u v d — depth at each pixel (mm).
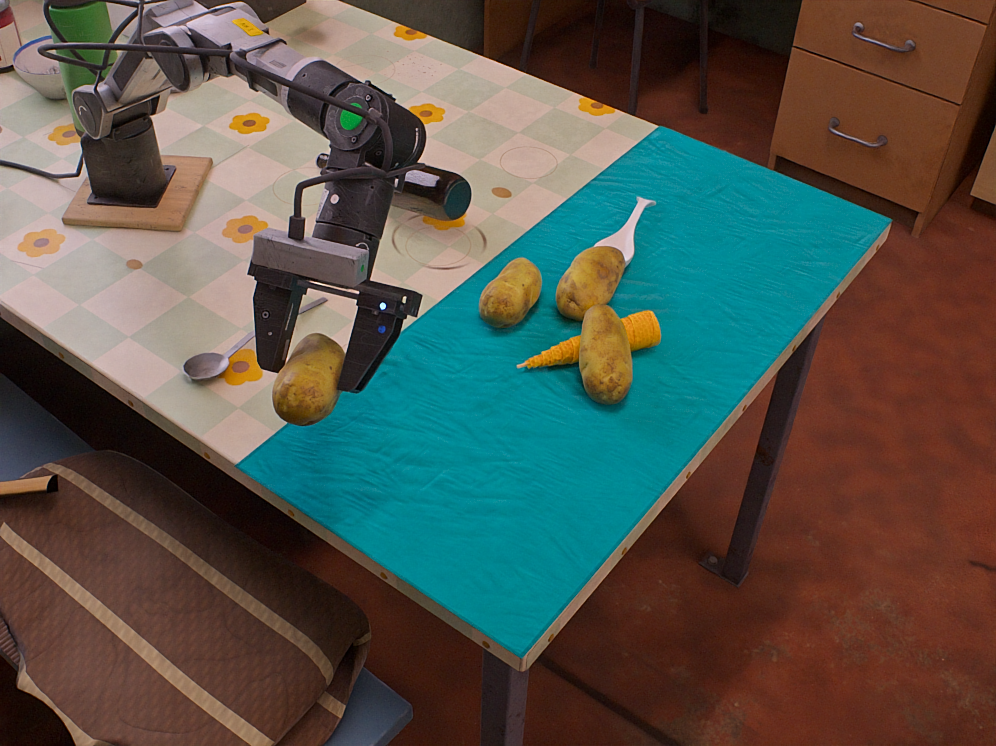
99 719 1209
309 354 942
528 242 1354
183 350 1203
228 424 1126
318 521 1040
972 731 1716
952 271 2551
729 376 1194
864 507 2039
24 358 2263
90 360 1188
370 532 1032
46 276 1287
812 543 1976
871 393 2254
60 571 1322
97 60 1413
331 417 1136
